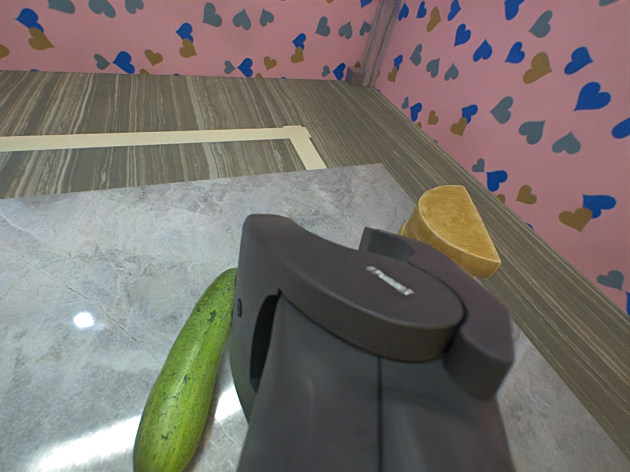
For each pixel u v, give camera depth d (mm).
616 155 345
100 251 297
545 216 429
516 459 231
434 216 302
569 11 364
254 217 136
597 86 351
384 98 722
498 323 70
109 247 302
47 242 294
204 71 628
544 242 431
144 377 228
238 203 379
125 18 516
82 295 263
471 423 53
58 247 292
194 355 206
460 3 499
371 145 546
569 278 387
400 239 130
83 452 193
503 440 58
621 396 284
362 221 395
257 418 62
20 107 445
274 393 61
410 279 85
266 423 57
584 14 351
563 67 379
